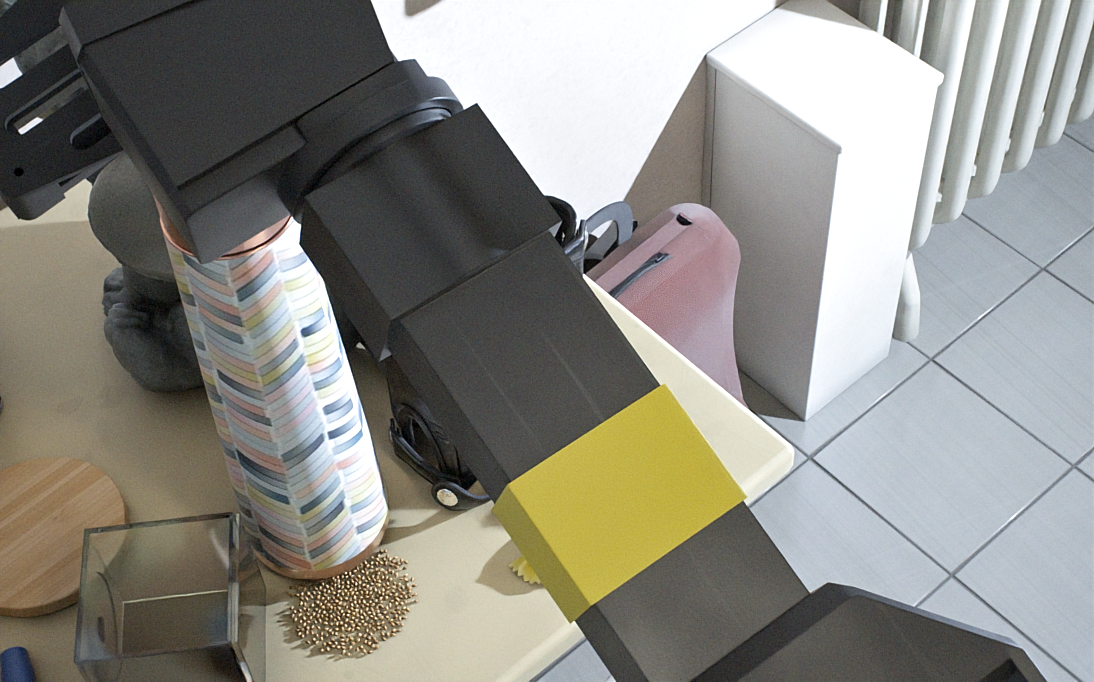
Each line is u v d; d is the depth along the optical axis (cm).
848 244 165.5
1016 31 166.7
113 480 95.2
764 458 93.8
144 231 88.7
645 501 34.4
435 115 36.0
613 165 160.9
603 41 147.8
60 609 90.0
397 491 93.7
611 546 33.9
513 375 34.9
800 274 169.1
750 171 165.8
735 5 158.8
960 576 172.2
